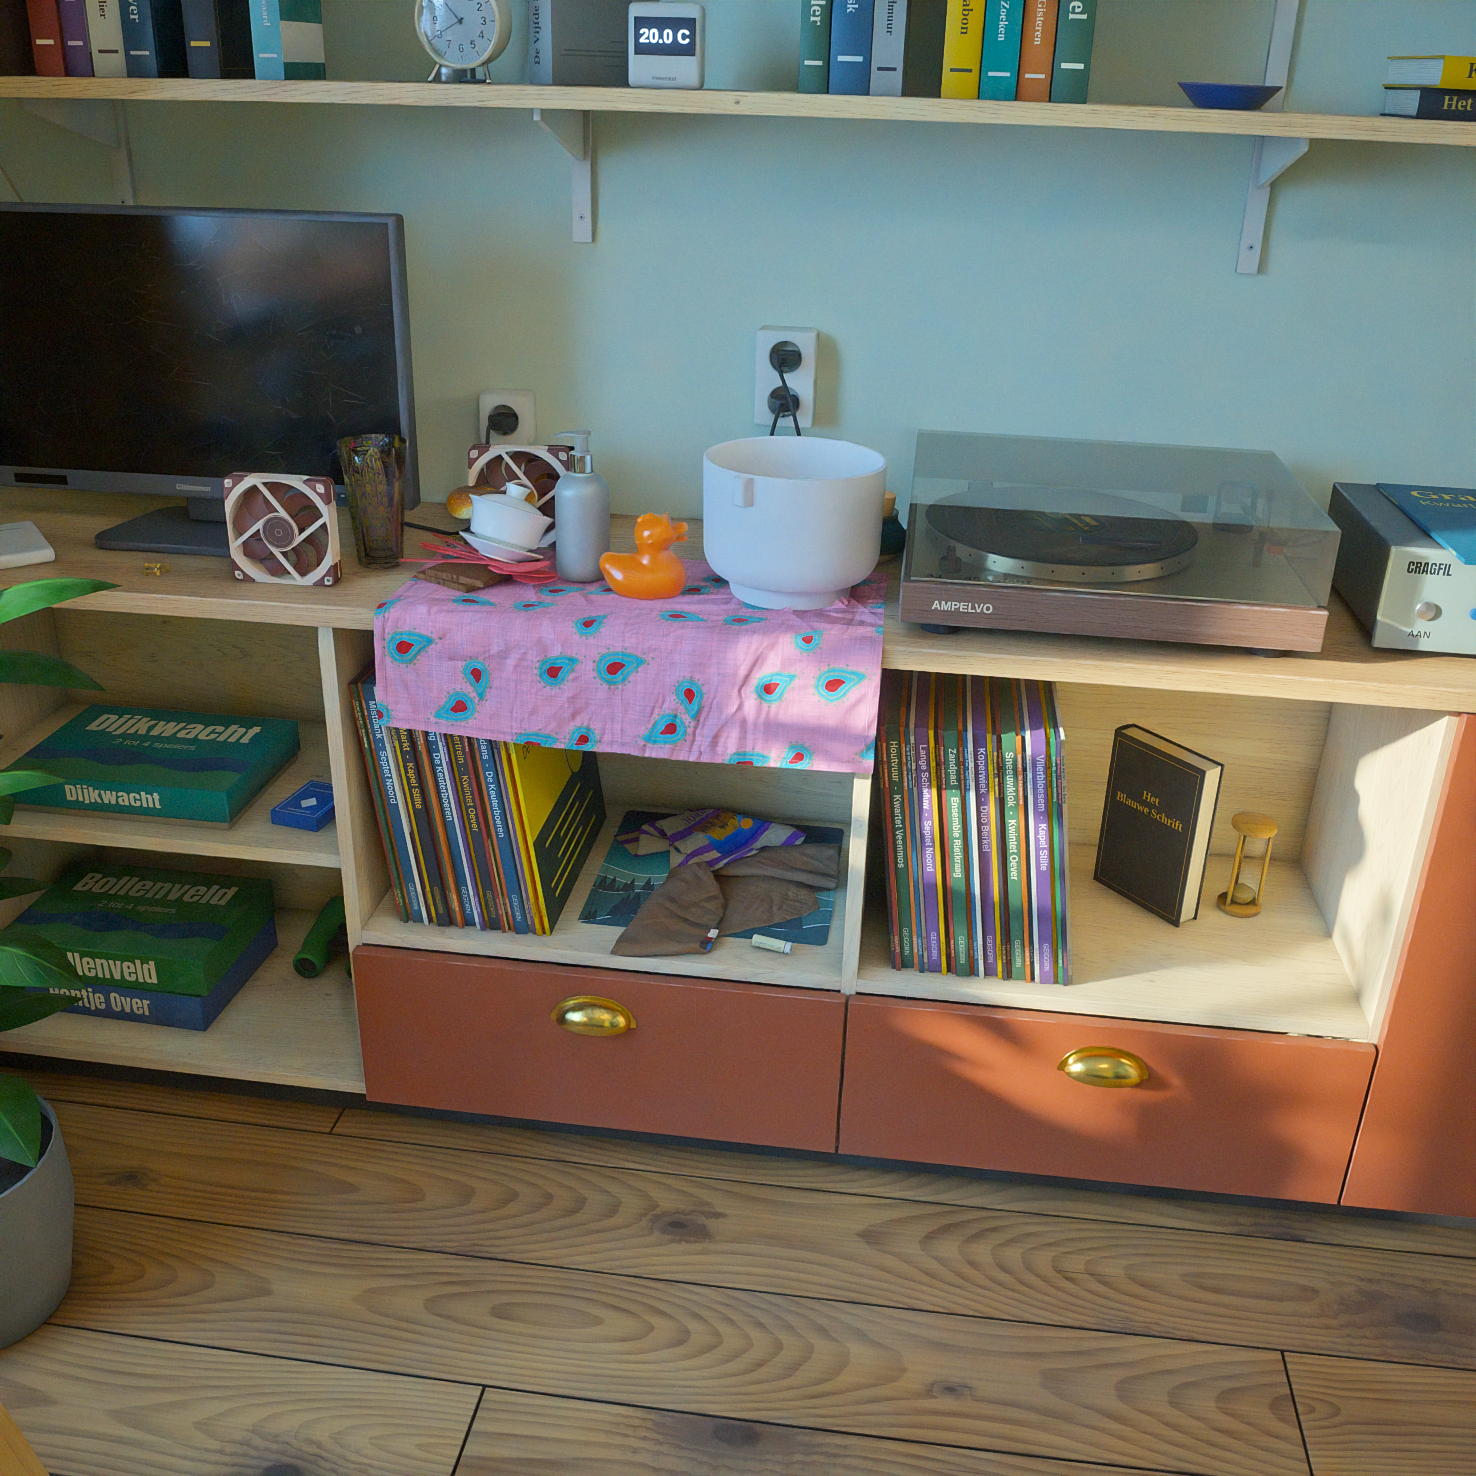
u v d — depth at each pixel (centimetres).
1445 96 144.4
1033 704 166.3
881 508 158.4
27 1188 150.8
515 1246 173.2
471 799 170.4
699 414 187.9
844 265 178.0
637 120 174.3
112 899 204.1
